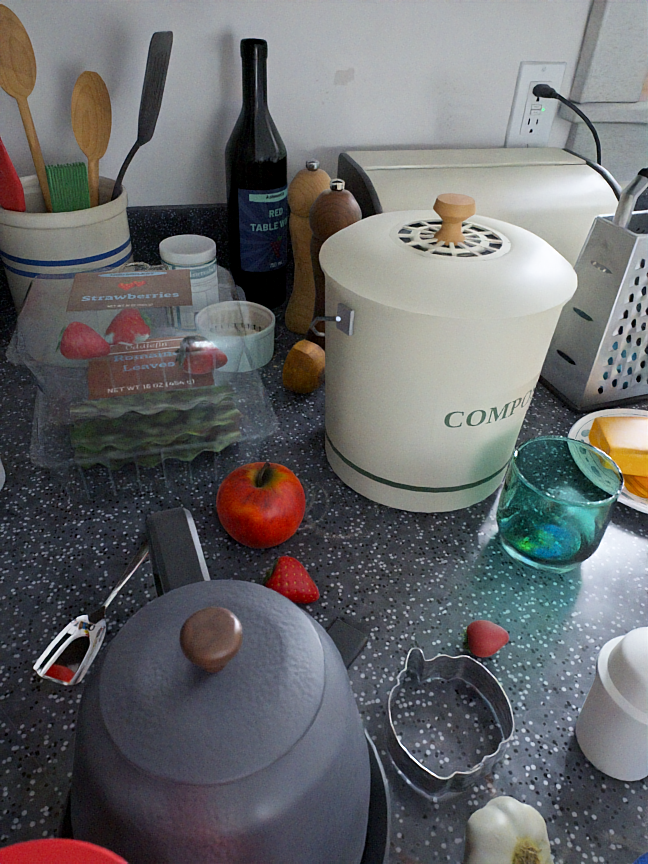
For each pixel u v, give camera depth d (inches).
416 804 14.23
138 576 18.98
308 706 9.76
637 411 26.04
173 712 9.44
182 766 8.96
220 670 9.99
